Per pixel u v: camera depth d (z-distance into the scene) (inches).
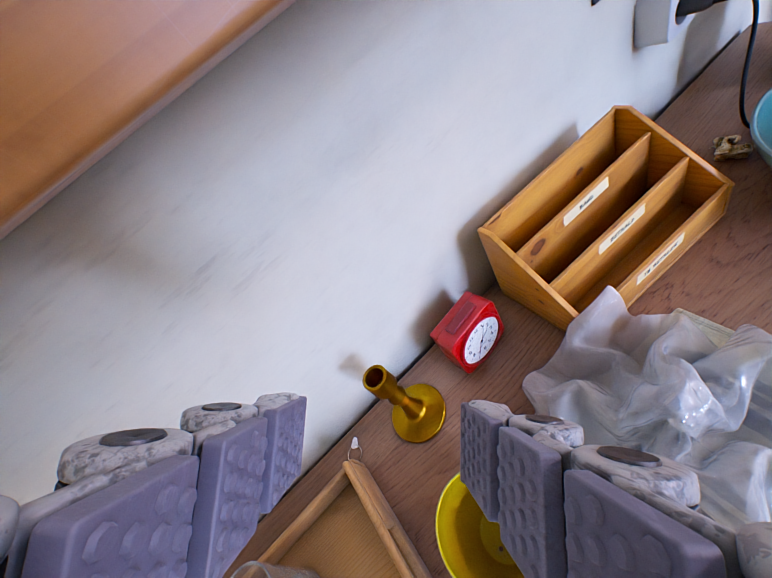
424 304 18.78
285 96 10.63
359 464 17.12
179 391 13.15
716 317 14.01
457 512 13.09
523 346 17.41
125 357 11.52
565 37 15.72
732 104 20.20
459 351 16.15
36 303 9.58
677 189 16.54
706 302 14.52
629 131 16.97
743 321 13.48
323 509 16.91
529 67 15.36
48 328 9.99
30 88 2.16
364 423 19.33
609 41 17.42
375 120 12.56
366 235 14.63
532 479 2.06
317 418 18.20
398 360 19.77
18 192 2.34
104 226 9.64
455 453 15.85
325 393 17.66
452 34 12.69
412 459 16.68
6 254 8.80
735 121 19.37
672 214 17.46
